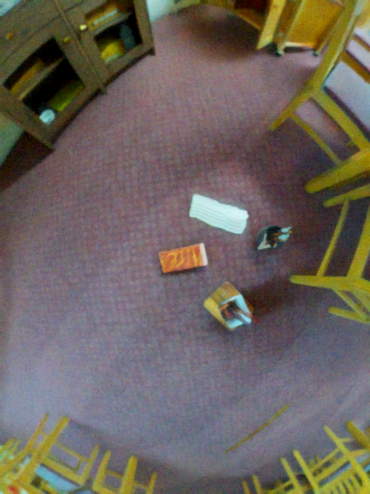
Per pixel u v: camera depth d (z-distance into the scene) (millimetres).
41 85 736
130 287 882
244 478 870
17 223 885
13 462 304
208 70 888
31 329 882
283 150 884
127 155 886
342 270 879
